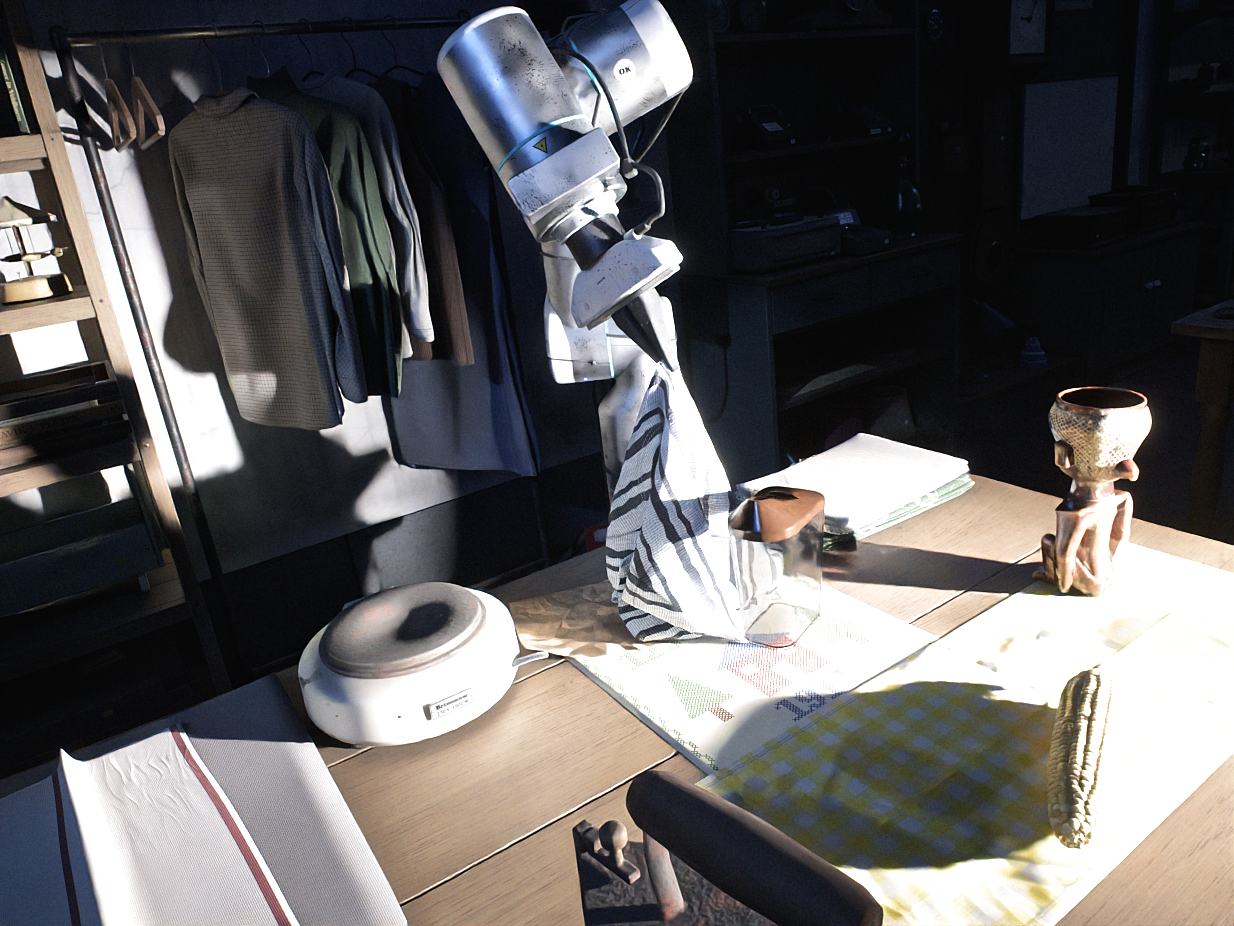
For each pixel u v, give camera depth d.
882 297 2.754
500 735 0.737
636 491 0.838
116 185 1.911
